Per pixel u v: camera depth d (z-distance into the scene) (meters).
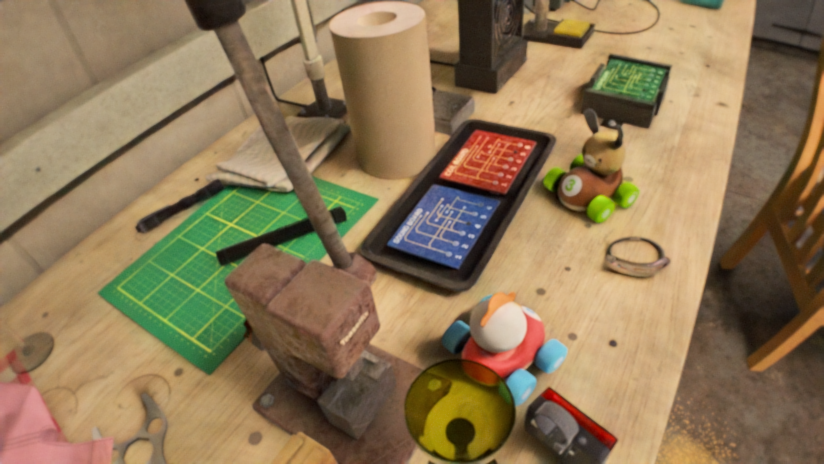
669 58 0.822
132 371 0.474
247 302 0.319
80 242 0.633
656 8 0.985
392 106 0.569
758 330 1.397
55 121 0.519
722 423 1.217
